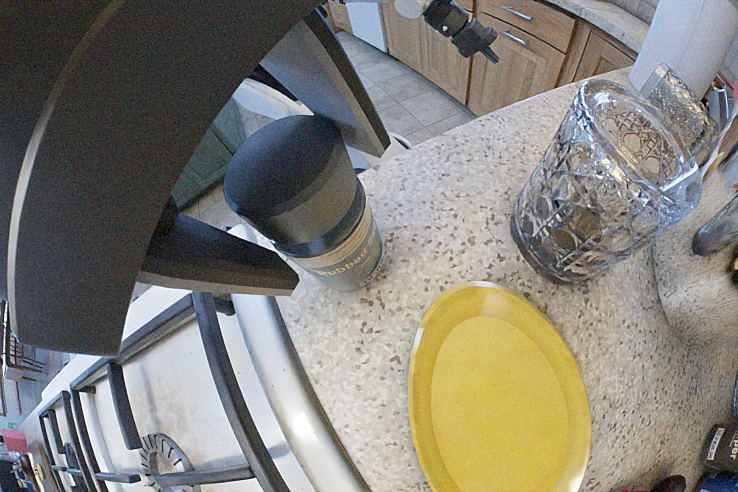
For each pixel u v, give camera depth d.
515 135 0.190
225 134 1.219
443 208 0.175
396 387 0.136
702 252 0.067
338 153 0.073
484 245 0.160
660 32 0.100
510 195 0.170
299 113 0.422
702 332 0.066
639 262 0.129
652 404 0.085
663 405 0.080
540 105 0.201
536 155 0.179
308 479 0.116
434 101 1.493
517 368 0.122
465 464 0.105
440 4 0.386
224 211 1.430
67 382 0.166
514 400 0.115
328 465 0.118
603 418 0.097
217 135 1.192
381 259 0.147
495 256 0.156
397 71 1.700
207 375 0.165
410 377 0.122
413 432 0.110
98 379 0.177
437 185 0.183
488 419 0.114
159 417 0.151
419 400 0.119
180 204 1.376
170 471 0.128
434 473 0.099
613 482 0.070
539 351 0.122
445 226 0.170
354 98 0.063
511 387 0.118
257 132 0.083
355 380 0.141
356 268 0.123
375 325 0.153
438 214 0.174
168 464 0.131
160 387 0.166
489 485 0.095
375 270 0.144
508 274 0.150
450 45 1.053
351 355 0.148
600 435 0.092
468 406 0.119
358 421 0.131
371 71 1.752
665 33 0.092
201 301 0.145
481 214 0.168
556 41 0.546
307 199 0.069
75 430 0.119
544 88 0.739
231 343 0.173
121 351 0.141
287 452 0.135
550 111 0.197
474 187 0.177
